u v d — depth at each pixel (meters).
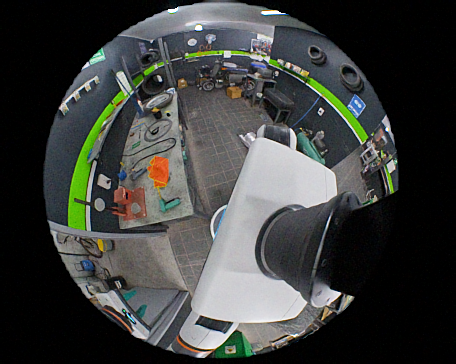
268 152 0.141
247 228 0.106
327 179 0.125
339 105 0.662
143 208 0.608
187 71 2.550
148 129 0.833
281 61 1.009
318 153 1.259
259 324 0.604
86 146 0.326
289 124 2.003
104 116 0.480
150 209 0.619
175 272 1.109
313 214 0.055
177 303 0.664
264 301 0.068
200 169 1.681
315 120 1.285
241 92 2.385
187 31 0.941
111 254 1.064
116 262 1.018
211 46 1.762
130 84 0.797
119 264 1.016
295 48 0.578
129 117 0.927
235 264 0.092
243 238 0.102
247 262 0.092
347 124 0.680
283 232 0.074
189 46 1.581
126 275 0.948
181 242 1.290
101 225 0.382
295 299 0.061
